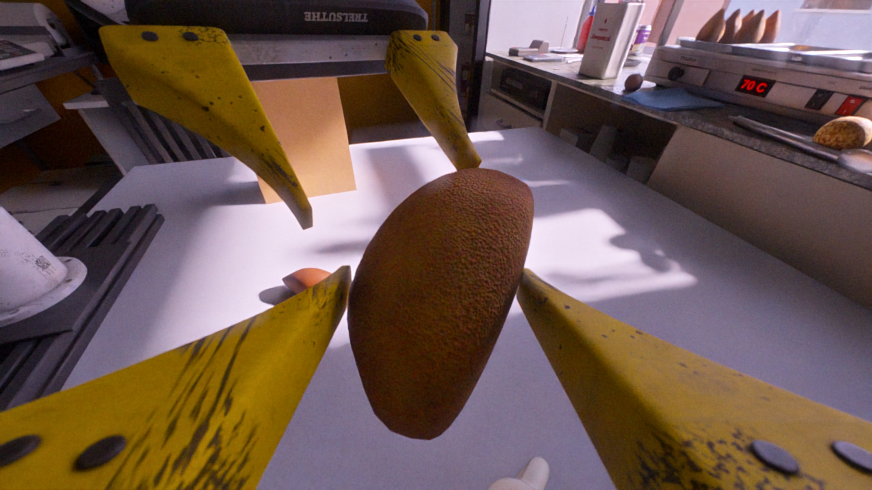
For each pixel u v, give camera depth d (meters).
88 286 0.410
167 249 0.543
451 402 0.091
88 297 0.395
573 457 0.306
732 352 0.402
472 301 0.092
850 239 0.513
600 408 0.059
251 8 0.118
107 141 1.409
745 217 0.646
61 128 1.713
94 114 1.362
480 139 1.000
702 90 0.805
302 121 0.605
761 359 0.395
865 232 0.497
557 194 0.724
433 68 0.147
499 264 0.096
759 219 0.624
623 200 0.707
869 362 0.394
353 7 0.136
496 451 0.309
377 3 0.141
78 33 1.510
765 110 0.695
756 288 0.494
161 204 0.658
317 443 0.312
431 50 0.152
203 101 0.098
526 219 0.105
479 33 1.463
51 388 0.337
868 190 0.487
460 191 0.109
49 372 0.345
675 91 0.833
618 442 0.053
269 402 0.056
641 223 0.634
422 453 0.306
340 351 0.393
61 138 1.740
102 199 0.669
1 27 1.296
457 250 0.096
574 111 1.235
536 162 0.865
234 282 0.484
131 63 0.095
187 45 0.104
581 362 0.066
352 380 0.363
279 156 0.100
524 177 0.790
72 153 1.797
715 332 0.426
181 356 0.058
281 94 0.568
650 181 0.834
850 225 0.511
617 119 1.323
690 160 0.729
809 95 0.627
